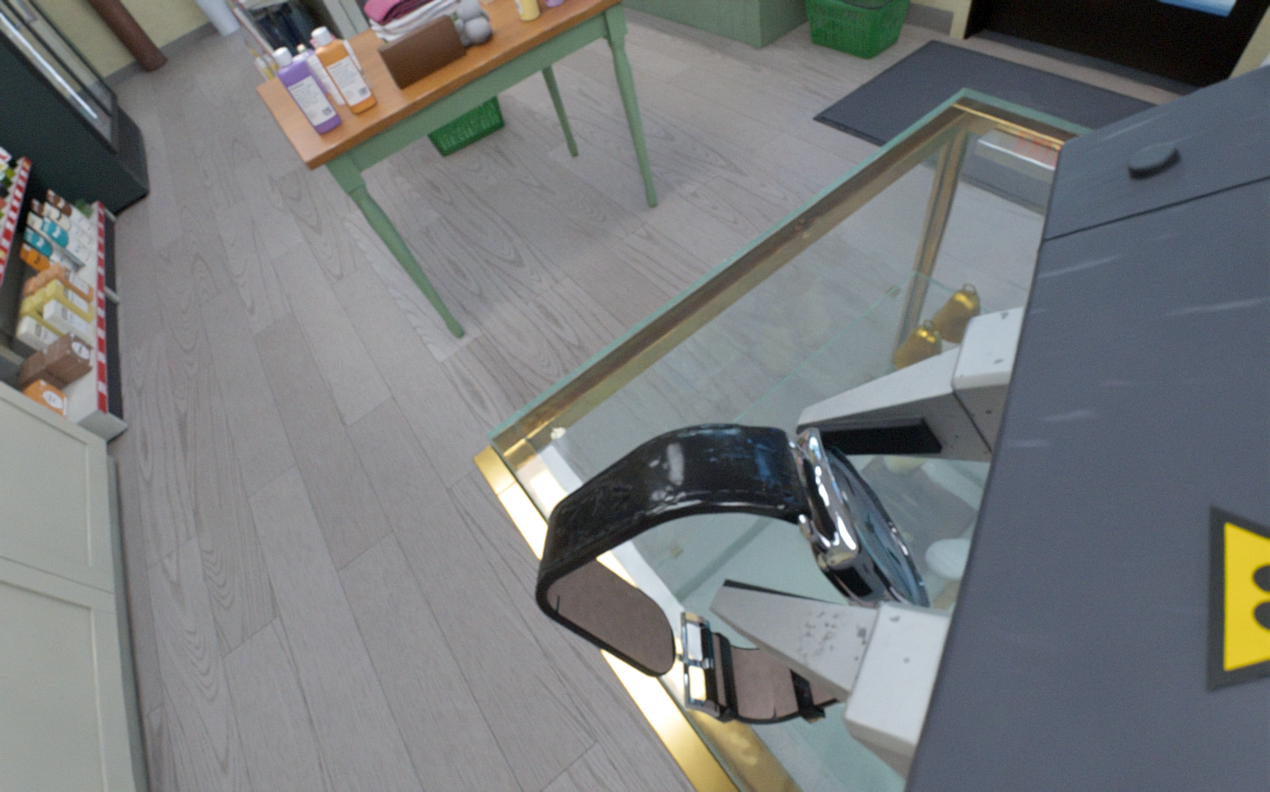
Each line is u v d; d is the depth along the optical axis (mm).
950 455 109
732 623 99
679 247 1938
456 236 2248
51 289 2111
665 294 1819
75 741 1101
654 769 1071
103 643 1323
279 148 3149
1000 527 57
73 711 1142
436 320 1972
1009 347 90
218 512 1665
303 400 1875
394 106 1329
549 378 1710
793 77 2449
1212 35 1769
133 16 4743
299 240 2492
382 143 1385
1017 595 51
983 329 97
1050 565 51
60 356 1932
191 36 5088
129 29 4619
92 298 2330
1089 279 71
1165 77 1953
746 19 2614
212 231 2734
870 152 2038
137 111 4265
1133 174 77
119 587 1550
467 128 2606
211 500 1699
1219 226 62
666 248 1949
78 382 1989
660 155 2291
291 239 2513
